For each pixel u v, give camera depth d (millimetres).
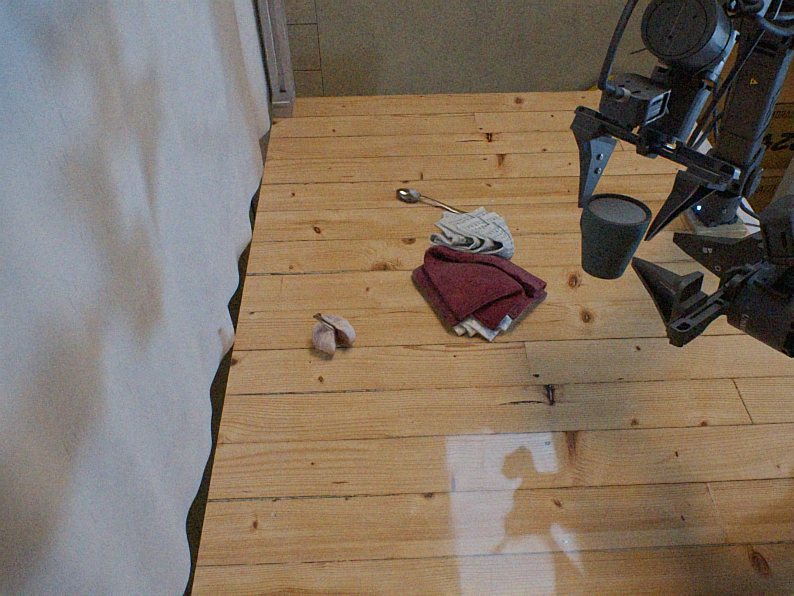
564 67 2176
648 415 850
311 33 2057
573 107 1368
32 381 425
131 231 588
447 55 2129
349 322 962
